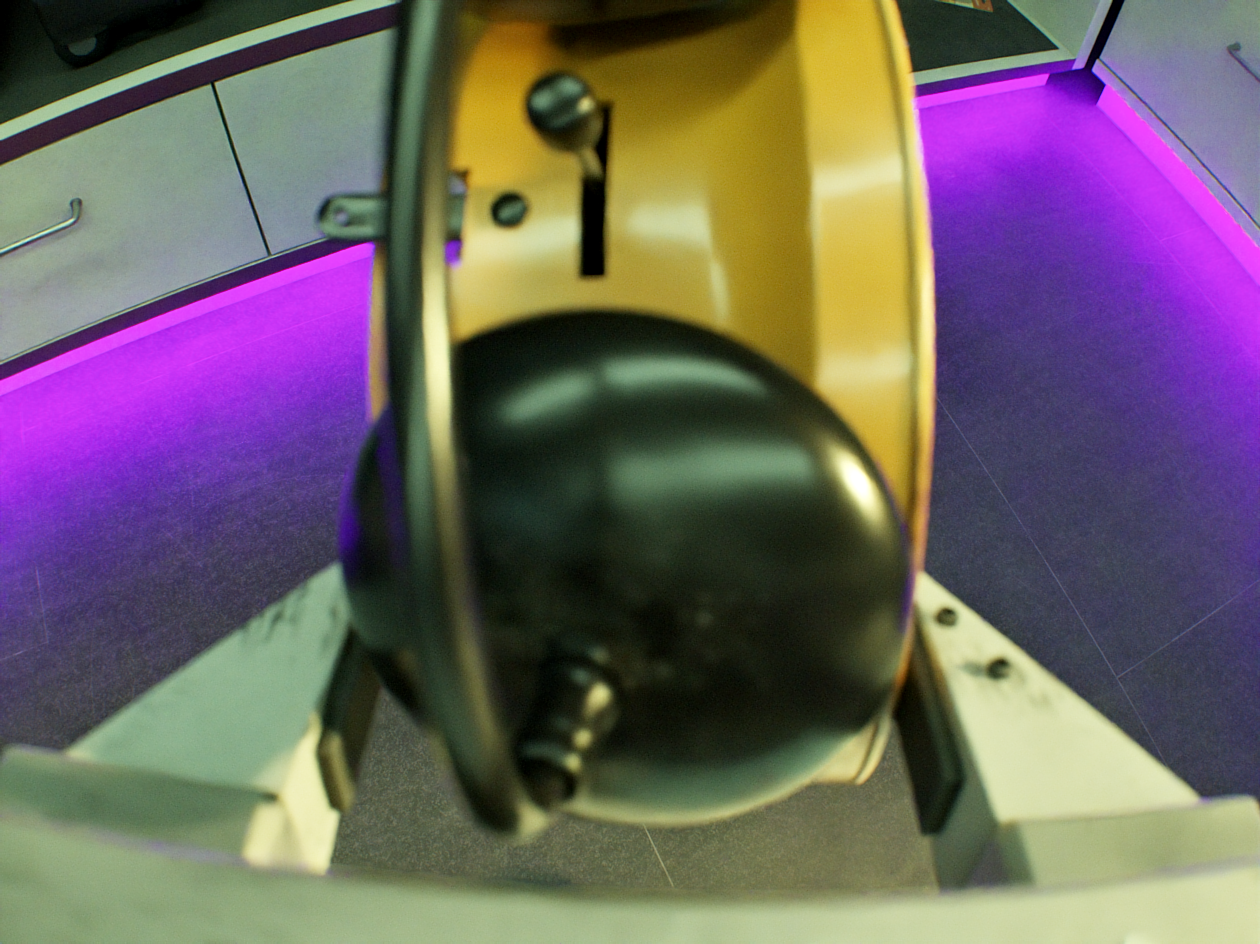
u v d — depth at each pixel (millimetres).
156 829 64
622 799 80
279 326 1300
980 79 1509
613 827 997
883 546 70
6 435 1185
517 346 69
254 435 1210
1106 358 1365
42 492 1146
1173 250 1504
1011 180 1549
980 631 97
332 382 1258
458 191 1254
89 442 1189
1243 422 1327
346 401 1244
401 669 79
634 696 72
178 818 65
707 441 66
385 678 82
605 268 118
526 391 68
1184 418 1321
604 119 116
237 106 980
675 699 72
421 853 968
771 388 68
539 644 72
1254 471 1282
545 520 68
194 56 913
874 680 74
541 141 71
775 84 86
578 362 68
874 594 71
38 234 937
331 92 1028
